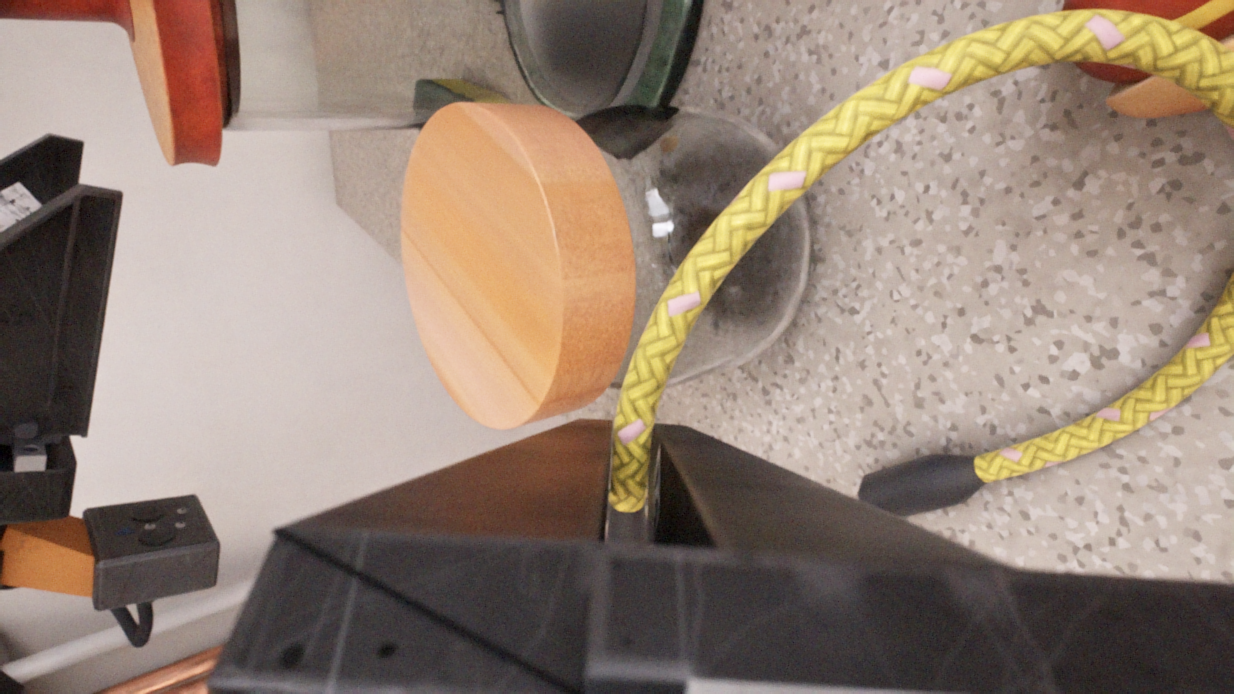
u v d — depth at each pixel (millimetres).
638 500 136
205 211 646
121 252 622
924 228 194
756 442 269
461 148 182
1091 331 166
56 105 557
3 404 215
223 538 786
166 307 660
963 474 187
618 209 170
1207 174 142
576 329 165
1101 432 161
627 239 170
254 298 701
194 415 714
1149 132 148
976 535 201
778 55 223
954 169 184
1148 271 154
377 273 762
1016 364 182
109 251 216
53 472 224
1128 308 158
